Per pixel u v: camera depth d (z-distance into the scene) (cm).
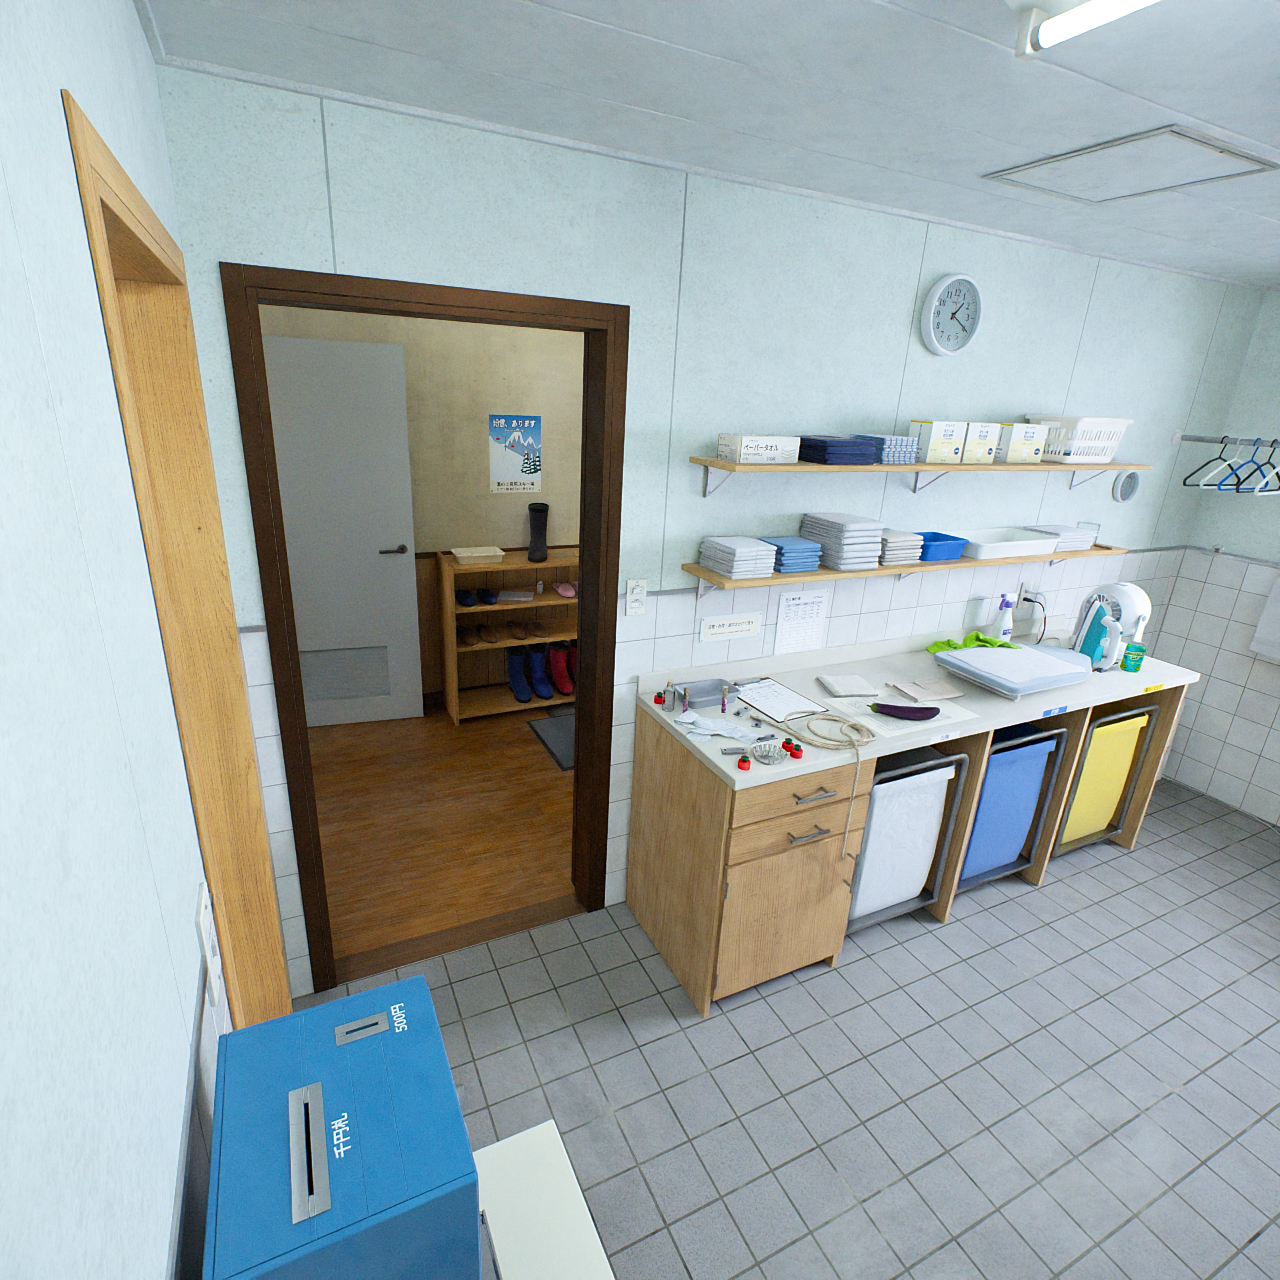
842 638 273.0
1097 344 283.4
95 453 57.6
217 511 154.5
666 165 185.8
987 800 258.2
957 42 117.9
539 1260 87.8
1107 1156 184.1
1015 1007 228.4
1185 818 341.1
